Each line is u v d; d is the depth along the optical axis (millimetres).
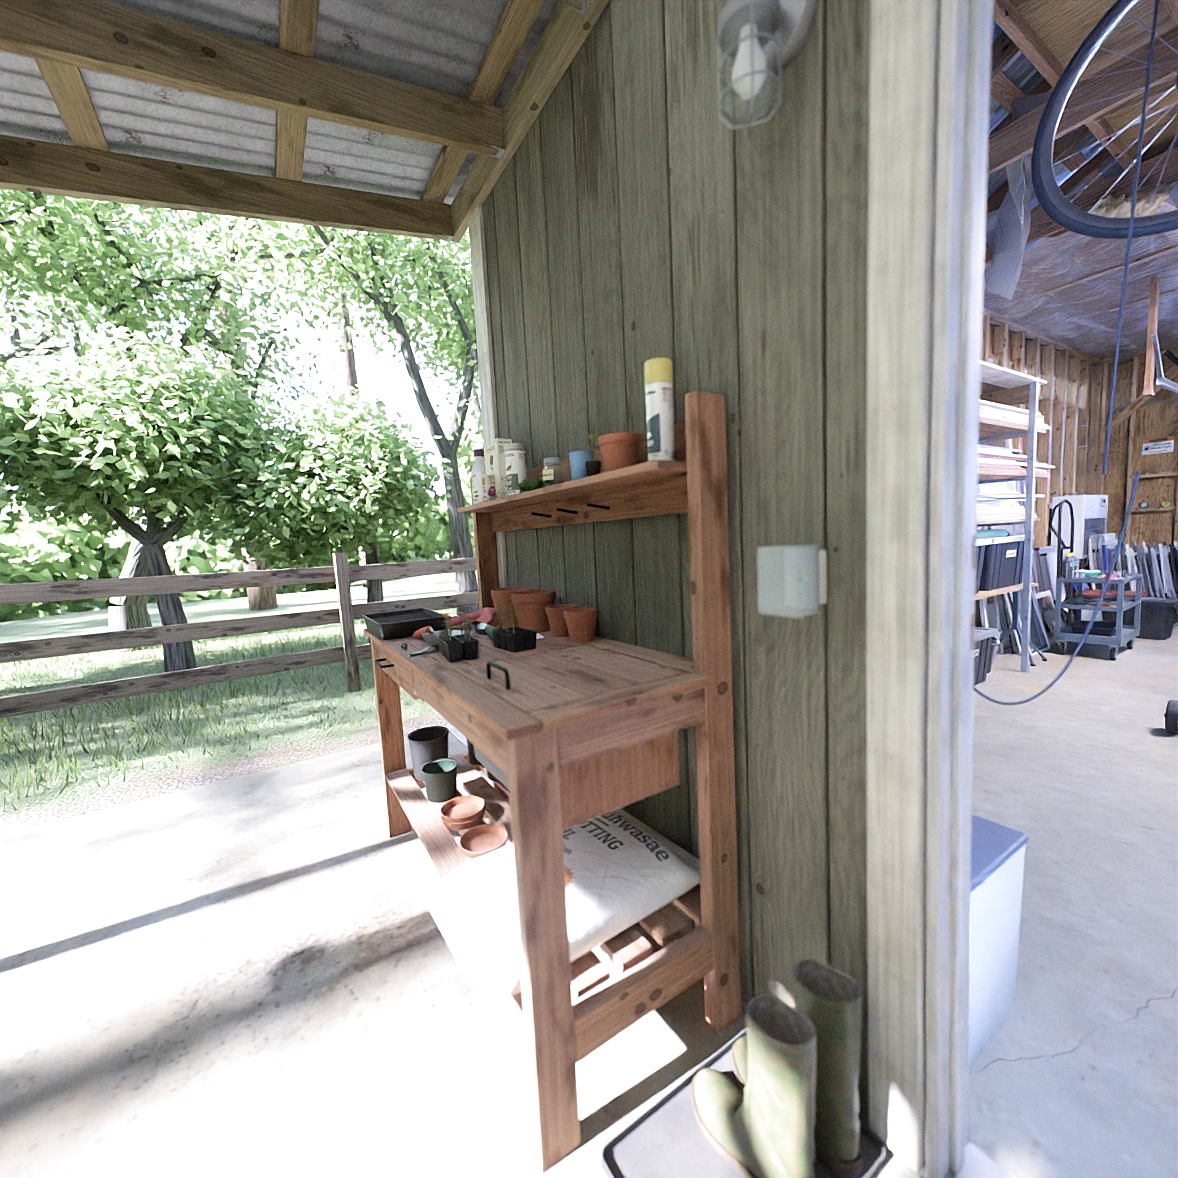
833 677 1003
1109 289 4837
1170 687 3470
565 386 1734
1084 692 3451
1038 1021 1229
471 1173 988
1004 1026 1220
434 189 2219
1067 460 6102
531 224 1824
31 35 1231
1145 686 3512
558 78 1582
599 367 1560
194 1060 1240
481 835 1609
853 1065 927
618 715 1020
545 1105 975
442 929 1167
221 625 4033
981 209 826
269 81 1478
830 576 989
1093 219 1427
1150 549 5277
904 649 867
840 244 915
